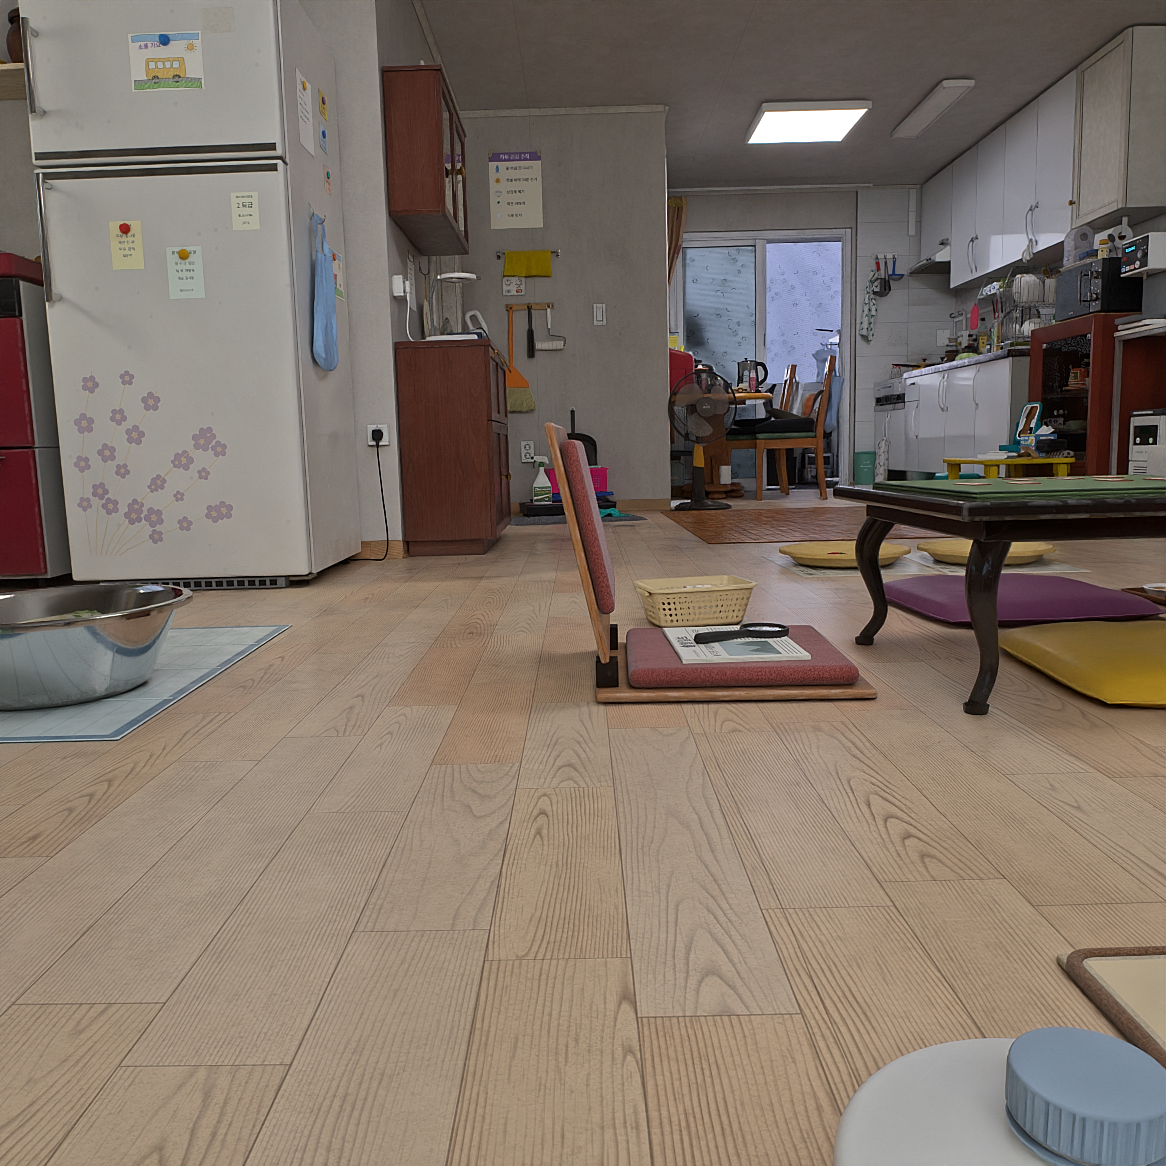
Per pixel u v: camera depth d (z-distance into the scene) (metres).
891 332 7.559
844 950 0.744
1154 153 4.620
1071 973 0.688
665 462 5.827
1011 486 1.482
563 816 1.033
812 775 1.137
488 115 5.542
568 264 5.666
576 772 1.172
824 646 1.610
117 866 0.933
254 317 2.737
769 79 5.174
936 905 0.811
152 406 2.775
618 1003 0.682
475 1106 0.577
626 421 5.794
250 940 0.784
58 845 0.988
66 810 1.087
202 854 0.957
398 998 0.695
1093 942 0.743
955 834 0.955
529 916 0.813
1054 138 5.300
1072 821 0.978
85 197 2.694
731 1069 0.605
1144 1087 0.296
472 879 0.886
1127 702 1.345
